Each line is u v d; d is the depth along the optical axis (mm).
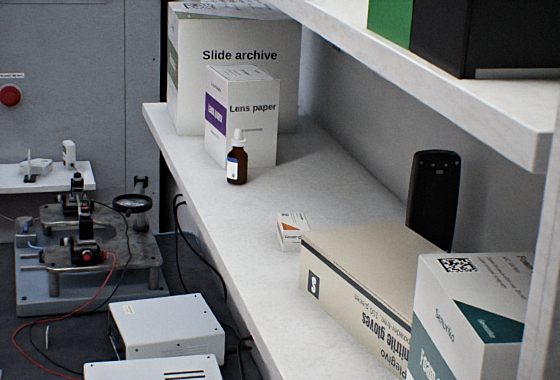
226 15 1638
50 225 2713
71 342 2336
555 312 392
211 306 2547
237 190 1410
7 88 3100
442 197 1168
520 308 704
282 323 1028
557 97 517
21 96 3129
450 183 1167
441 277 748
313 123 1762
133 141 3279
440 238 1191
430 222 1182
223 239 1236
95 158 3266
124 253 2534
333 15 734
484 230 1164
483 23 538
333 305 1038
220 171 1487
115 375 1915
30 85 3129
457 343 702
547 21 547
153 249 2566
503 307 704
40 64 3114
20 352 2282
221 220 1297
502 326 676
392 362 938
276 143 1509
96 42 3135
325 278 1048
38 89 3140
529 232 1061
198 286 2657
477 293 724
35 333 2371
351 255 1035
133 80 3207
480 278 750
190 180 1442
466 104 523
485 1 534
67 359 2260
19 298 2452
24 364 2231
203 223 1288
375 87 1493
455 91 536
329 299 1045
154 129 1701
